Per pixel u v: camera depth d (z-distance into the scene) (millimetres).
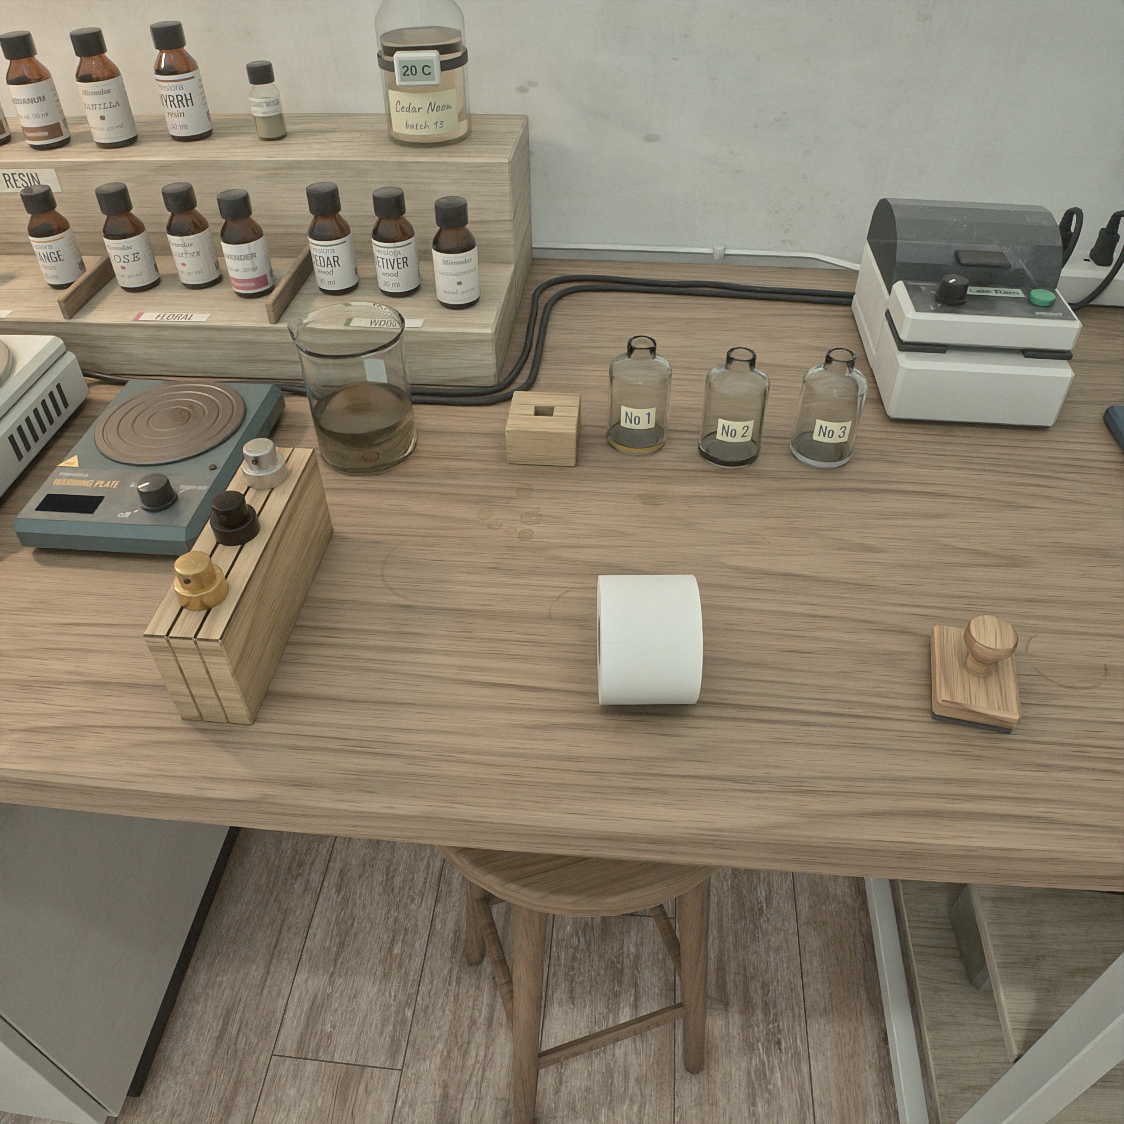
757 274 853
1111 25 713
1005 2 712
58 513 556
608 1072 1163
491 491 611
